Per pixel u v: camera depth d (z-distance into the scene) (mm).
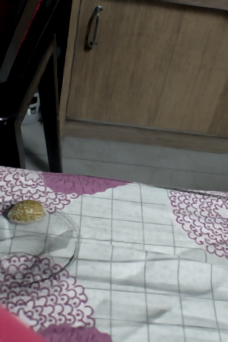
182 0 1155
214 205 615
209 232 577
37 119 1515
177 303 491
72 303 472
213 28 1239
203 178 1446
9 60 761
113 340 449
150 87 1350
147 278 509
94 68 1308
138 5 1196
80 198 586
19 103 842
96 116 1411
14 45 739
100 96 1366
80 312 466
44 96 1159
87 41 1256
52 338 441
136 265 518
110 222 563
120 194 604
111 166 1421
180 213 594
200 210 604
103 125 1472
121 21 1222
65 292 480
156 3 1193
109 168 1413
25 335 184
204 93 1366
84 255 516
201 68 1314
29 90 883
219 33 1248
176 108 1398
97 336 449
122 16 1214
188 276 518
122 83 1340
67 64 1299
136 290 495
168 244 551
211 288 513
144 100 1378
